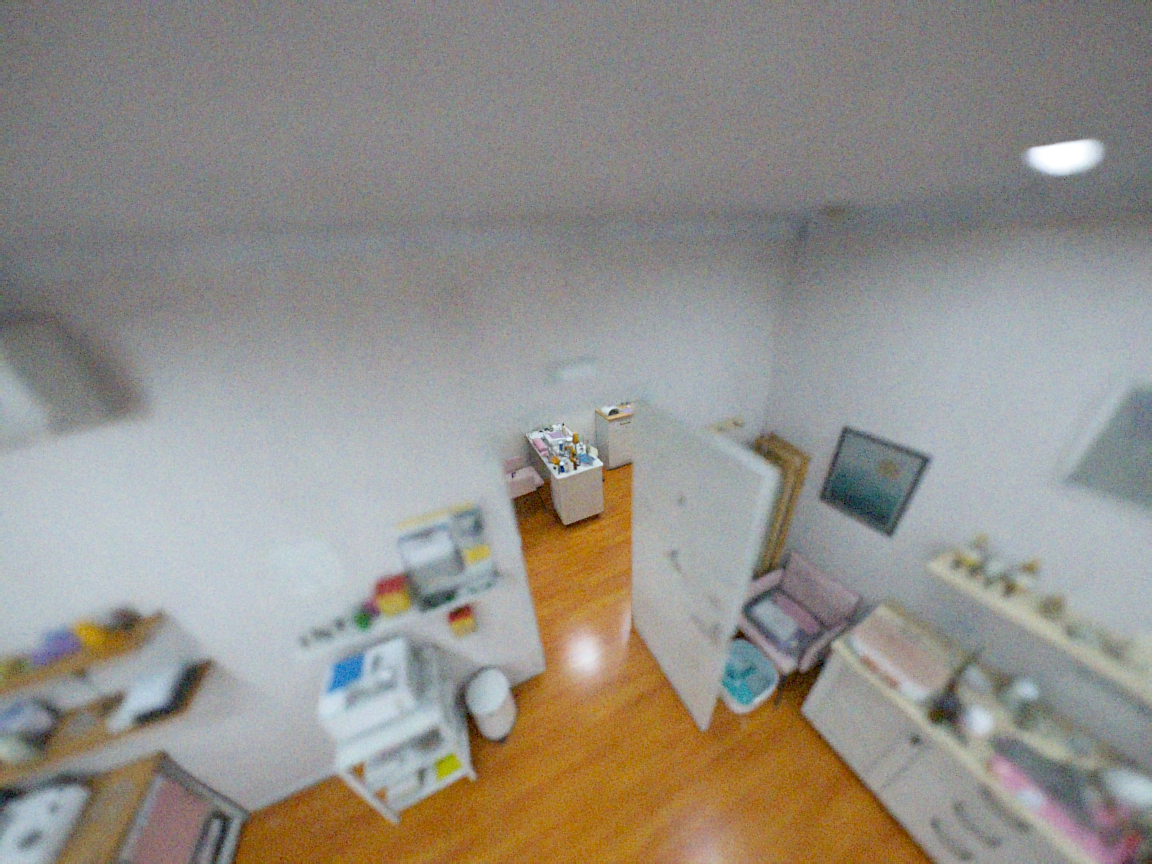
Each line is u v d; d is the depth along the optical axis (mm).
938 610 1626
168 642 1295
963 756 1280
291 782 1880
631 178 679
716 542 1488
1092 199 970
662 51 265
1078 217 1012
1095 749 1194
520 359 1449
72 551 1053
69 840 1186
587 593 3045
